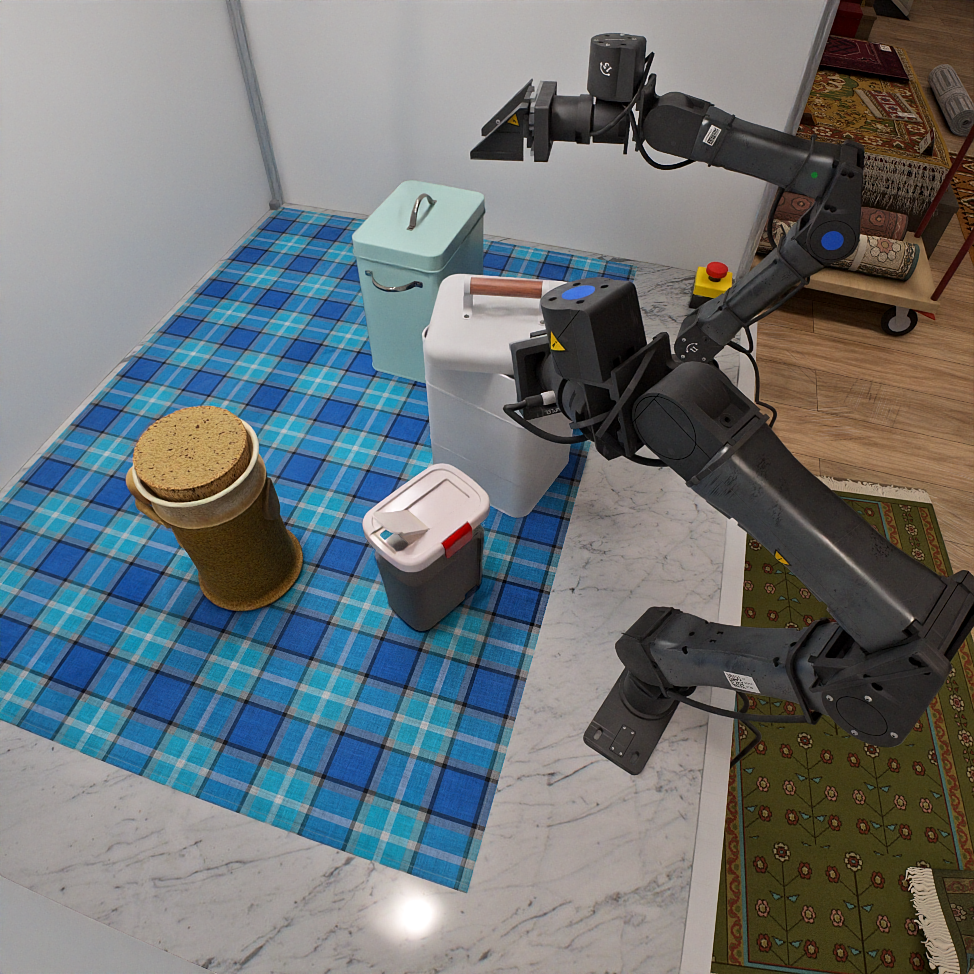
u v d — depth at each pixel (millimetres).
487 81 1186
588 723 771
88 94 951
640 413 491
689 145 812
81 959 402
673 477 1009
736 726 1479
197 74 1161
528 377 621
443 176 1357
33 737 745
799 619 1651
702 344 1012
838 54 3042
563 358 505
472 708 780
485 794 719
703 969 619
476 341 758
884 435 2072
